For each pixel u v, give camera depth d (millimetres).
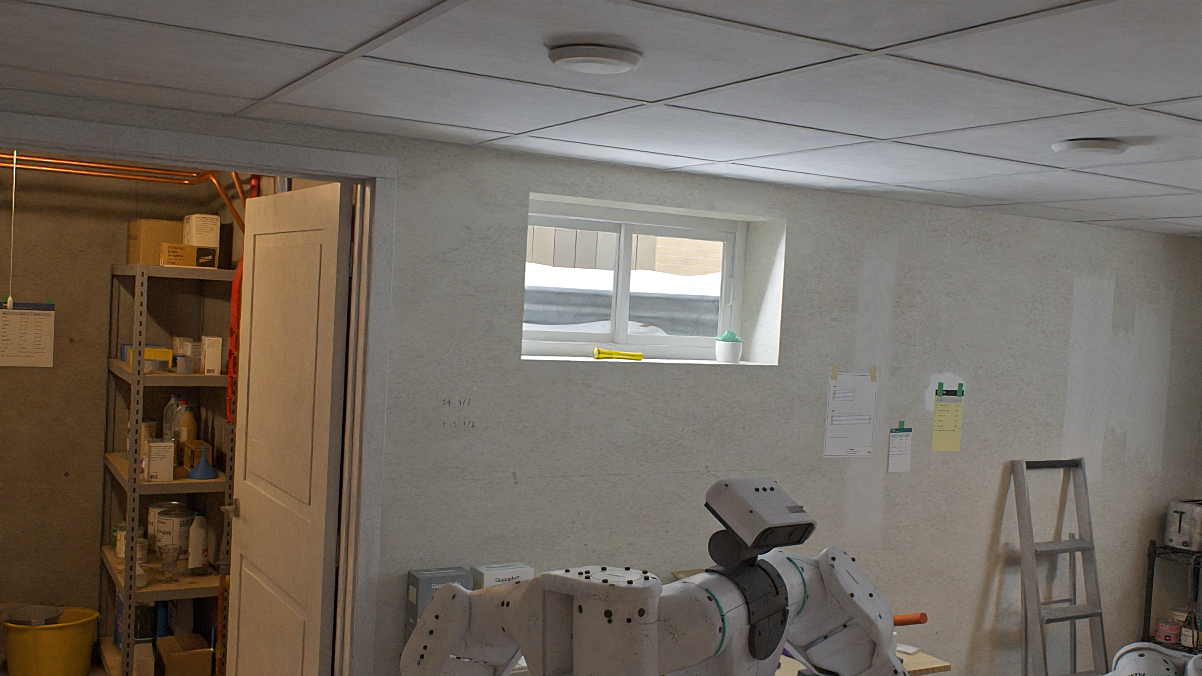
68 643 4792
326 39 1801
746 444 3516
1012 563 4166
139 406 4349
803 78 1902
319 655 3003
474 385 3044
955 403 3966
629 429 3298
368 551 2908
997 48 1622
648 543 3356
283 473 3329
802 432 3626
